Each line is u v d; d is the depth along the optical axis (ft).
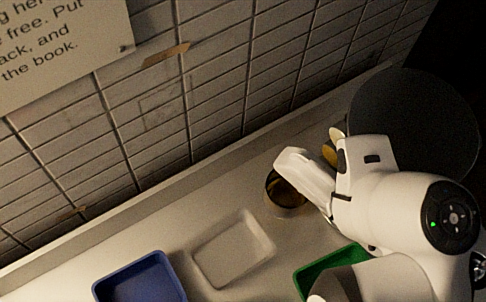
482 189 6.304
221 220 3.123
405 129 2.415
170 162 2.911
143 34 1.830
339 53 2.928
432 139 2.403
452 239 1.655
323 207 2.430
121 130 2.313
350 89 3.194
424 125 2.427
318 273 3.028
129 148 2.499
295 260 3.054
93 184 2.608
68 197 2.574
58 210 2.634
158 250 2.876
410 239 1.704
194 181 3.043
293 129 3.236
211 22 1.998
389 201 1.790
